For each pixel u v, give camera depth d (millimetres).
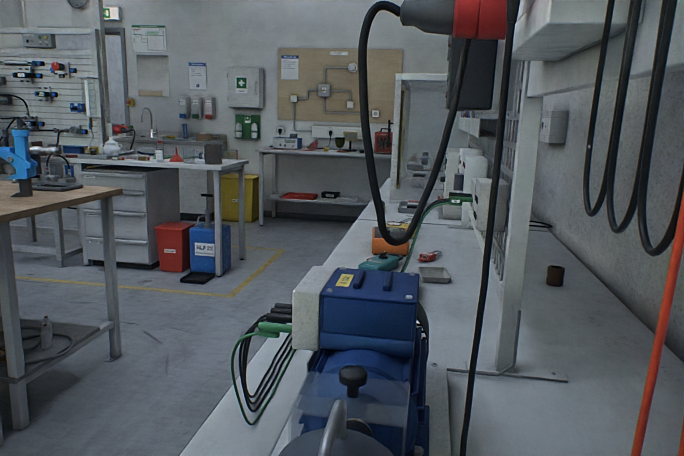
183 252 4077
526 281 1487
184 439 2037
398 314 604
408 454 644
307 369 662
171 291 3673
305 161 6170
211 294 3637
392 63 5765
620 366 989
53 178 4170
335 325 620
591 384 917
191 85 6217
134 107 6399
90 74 4424
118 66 8741
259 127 6171
